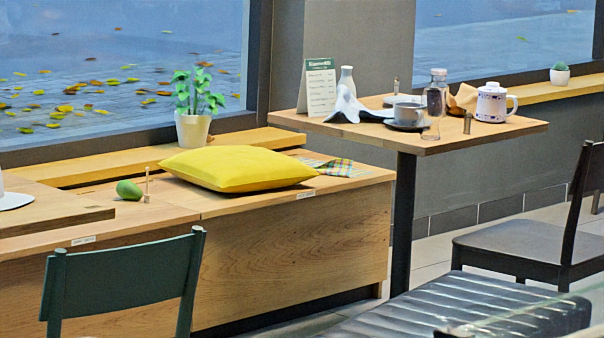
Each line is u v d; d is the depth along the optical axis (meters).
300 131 6.123
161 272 3.553
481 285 4.494
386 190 5.833
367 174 5.769
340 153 6.298
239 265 5.384
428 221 6.745
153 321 5.160
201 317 5.305
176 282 3.601
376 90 6.379
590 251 4.878
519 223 5.165
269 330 5.560
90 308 3.471
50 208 3.991
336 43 6.175
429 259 6.458
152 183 5.523
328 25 6.128
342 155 6.308
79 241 4.860
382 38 6.350
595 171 4.699
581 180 4.658
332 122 5.111
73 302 3.442
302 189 5.525
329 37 6.143
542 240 4.980
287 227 5.511
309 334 5.537
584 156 4.638
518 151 7.093
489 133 5.047
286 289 5.561
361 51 6.280
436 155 6.706
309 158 5.967
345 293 5.848
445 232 6.840
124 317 5.072
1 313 4.736
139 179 5.569
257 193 5.448
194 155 5.508
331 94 5.218
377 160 6.456
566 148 7.343
